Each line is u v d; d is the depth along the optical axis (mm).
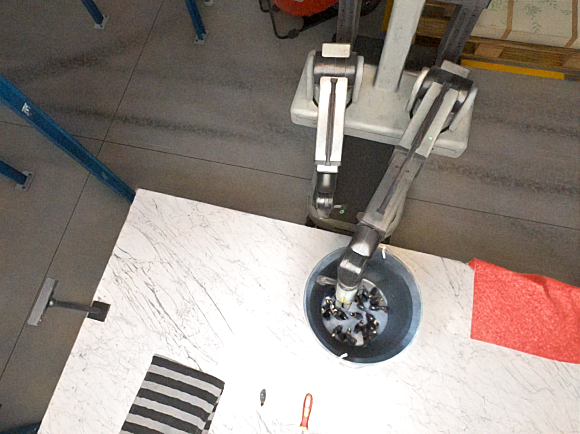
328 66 1195
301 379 1237
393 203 996
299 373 1243
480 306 1279
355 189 2014
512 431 1161
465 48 2556
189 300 1338
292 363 1254
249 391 1234
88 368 1283
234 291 1340
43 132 1502
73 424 1230
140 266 1387
